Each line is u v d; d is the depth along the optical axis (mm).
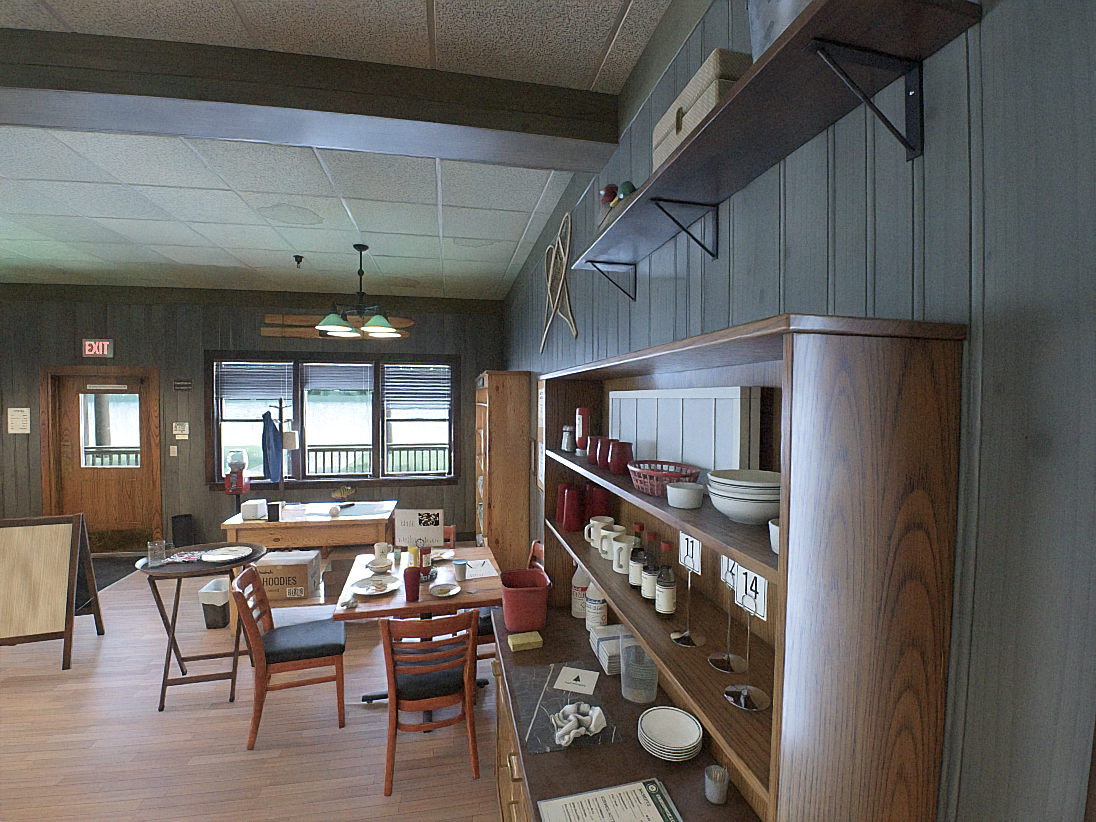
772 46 663
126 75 1543
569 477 2064
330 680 2501
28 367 4938
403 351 5757
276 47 1618
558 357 2987
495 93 1797
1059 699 503
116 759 2224
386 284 5173
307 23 1512
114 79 1536
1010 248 558
